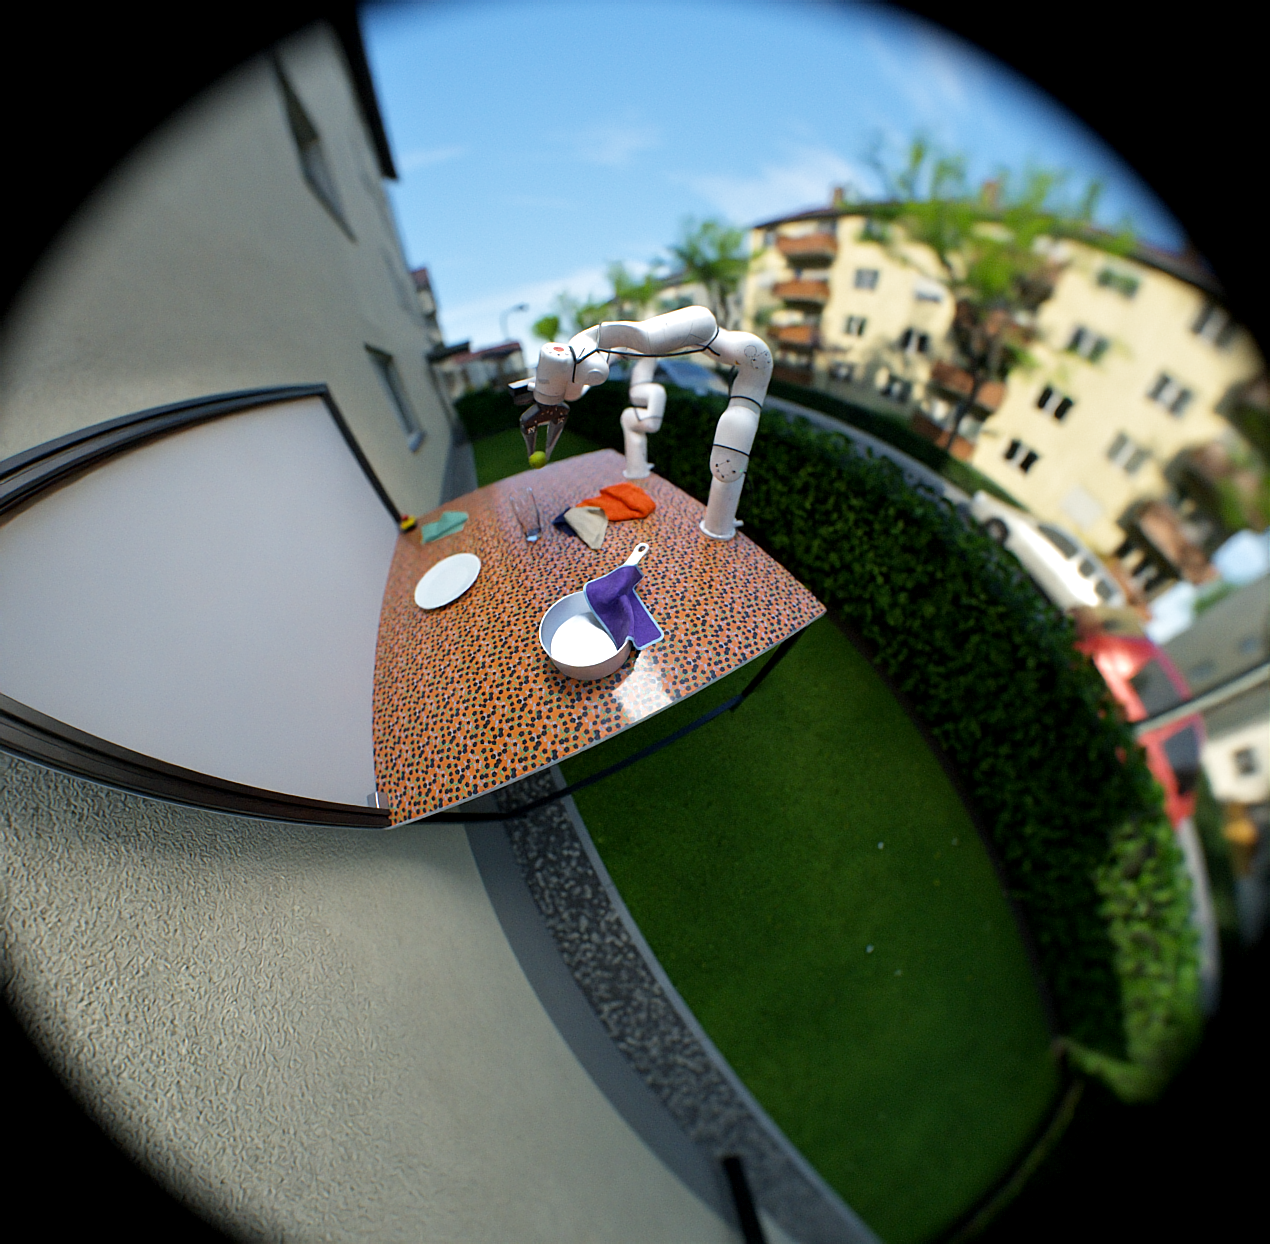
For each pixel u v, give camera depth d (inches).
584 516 35.14
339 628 20.87
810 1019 18.20
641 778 49.42
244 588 9.47
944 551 31.86
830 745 48.66
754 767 48.53
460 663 24.78
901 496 35.38
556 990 23.36
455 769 19.30
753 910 33.91
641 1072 16.24
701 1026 21.71
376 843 17.33
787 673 58.71
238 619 8.78
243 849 5.52
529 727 21.10
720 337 14.13
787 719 52.96
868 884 31.56
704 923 33.81
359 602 25.70
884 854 33.95
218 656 6.85
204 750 4.65
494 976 17.71
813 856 37.44
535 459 27.10
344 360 25.21
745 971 27.33
